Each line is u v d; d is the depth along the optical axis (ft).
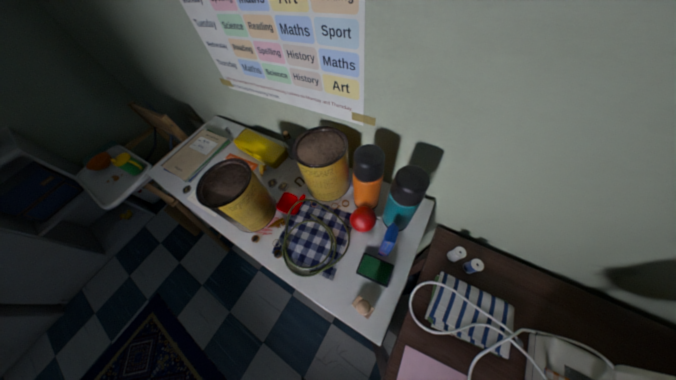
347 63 1.111
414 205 1.116
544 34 0.623
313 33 1.065
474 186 1.338
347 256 1.452
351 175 1.853
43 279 3.574
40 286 3.565
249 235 1.620
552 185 1.022
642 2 0.472
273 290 3.922
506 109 0.869
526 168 1.032
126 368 3.336
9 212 3.087
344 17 0.918
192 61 1.961
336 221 1.611
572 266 1.411
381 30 0.888
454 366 1.315
